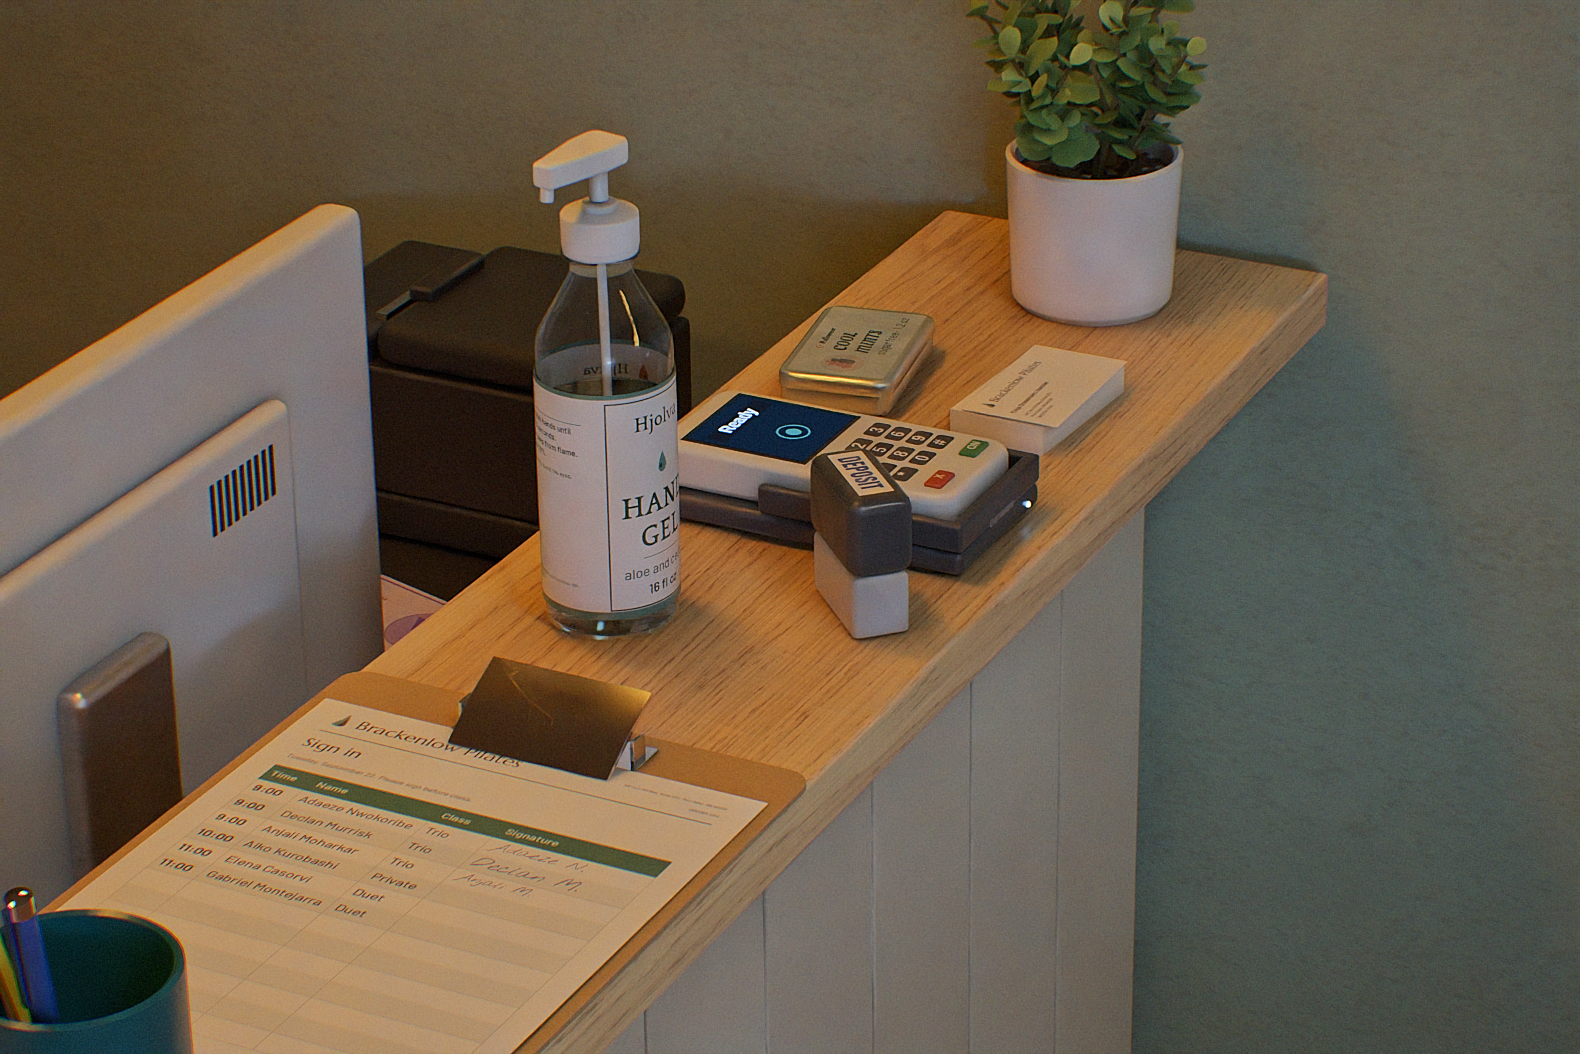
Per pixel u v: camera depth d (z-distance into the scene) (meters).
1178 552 2.417
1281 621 2.403
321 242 1.977
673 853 1.722
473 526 2.361
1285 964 2.492
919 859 2.181
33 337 2.755
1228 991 2.518
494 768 1.788
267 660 1.973
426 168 2.558
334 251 1.988
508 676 1.822
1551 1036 2.426
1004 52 2.147
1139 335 2.209
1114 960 2.483
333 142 2.582
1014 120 2.359
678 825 1.742
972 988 2.283
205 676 1.927
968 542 1.949
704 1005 1.974
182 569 1.894
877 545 1.878
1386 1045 2.481
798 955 2.062
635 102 2.470
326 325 1.994
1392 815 2.419
